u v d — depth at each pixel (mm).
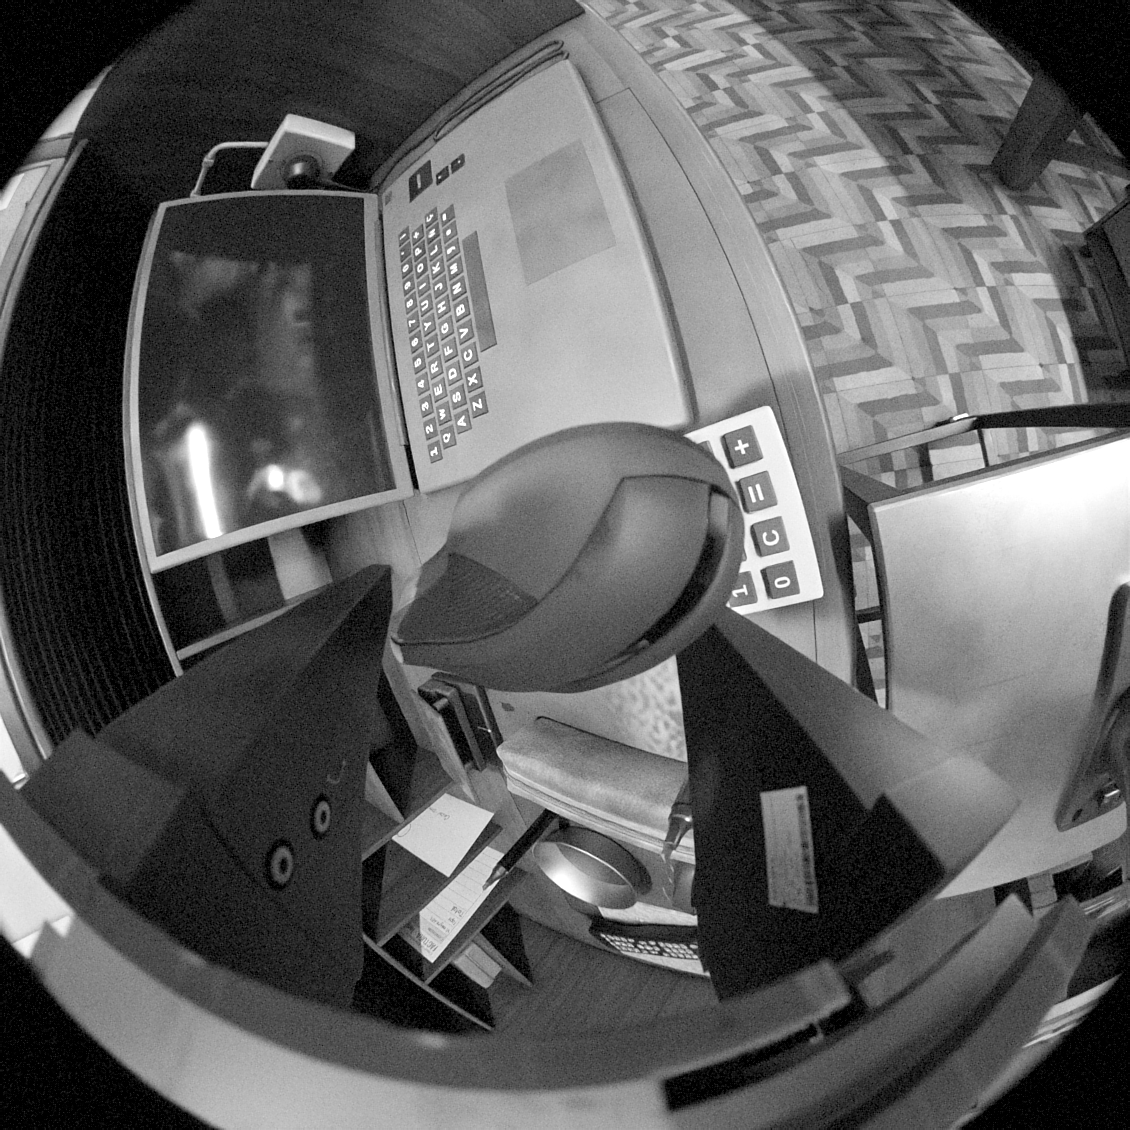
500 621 65
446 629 77
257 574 401
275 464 224
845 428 715
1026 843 96
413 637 86
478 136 178
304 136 146
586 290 189
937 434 472
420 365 268
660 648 70
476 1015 347
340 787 57
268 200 168
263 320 200
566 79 131
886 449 536
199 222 131
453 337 244
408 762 462
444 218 216
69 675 110
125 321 204
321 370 241
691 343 188
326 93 119
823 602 190
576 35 114
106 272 126
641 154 154
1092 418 130
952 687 133
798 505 174
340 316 244
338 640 61
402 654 93
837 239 561
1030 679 103
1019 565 103
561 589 58
